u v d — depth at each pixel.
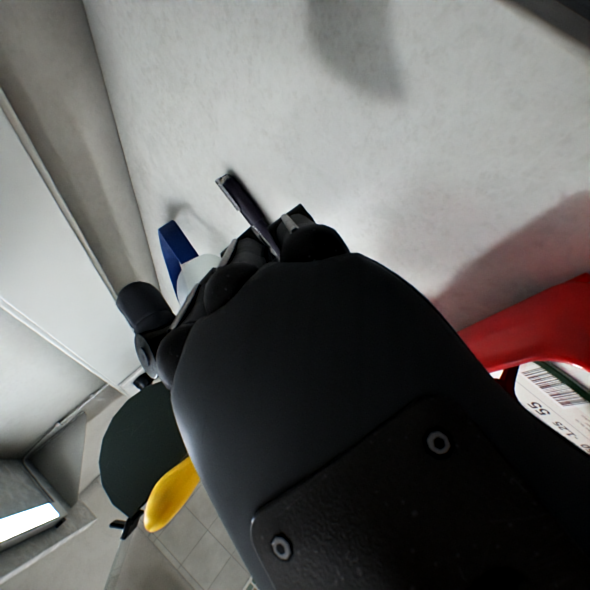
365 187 0.172
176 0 0.174
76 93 0.267
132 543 1.309
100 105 0.290
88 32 0.244
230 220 0.285
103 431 0.992
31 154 0.235
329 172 0.181
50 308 0.360
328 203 0.196
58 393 0.598
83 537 1.281
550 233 0.129
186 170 0.280
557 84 0.101
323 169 0.182
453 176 0.139
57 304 0.365
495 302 0.165
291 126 0.178
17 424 0.559
